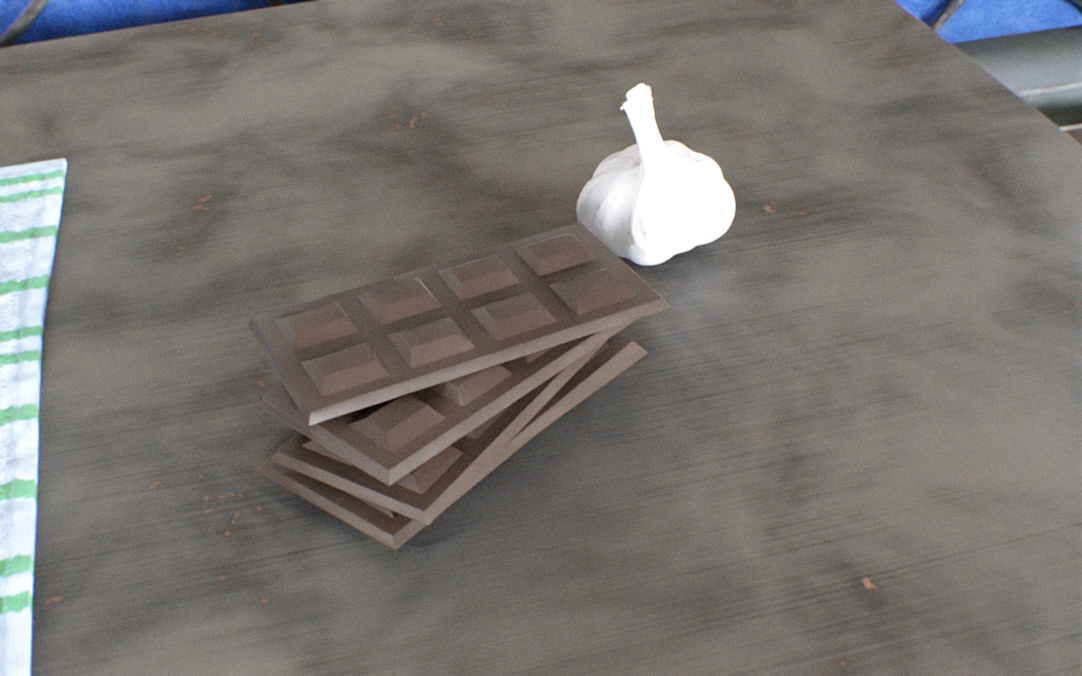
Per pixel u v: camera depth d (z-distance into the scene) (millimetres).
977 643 398
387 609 421
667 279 566
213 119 710
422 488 438
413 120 698
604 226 558
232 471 478
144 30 816
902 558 429
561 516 452
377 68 753
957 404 490
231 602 426
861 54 740
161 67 769
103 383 524
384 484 441
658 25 784
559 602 421
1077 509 443
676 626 410
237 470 479
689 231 556
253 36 799
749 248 583
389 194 635
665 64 740
